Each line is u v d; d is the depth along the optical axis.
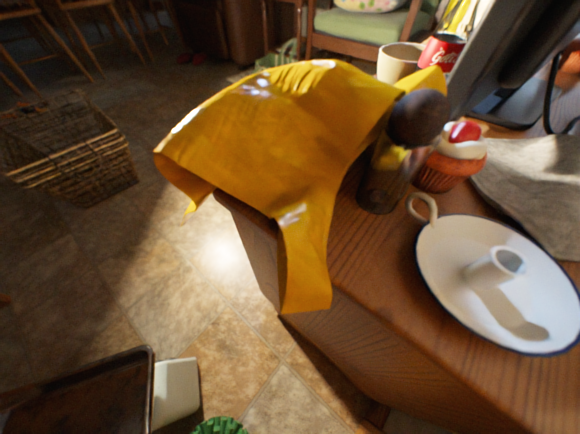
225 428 0.464
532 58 0.227
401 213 0.244
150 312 0.710
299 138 0.207
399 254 0.214
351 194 0.262
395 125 0.168
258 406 0.567
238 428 0.491
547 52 0.221
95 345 0.655
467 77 0.222
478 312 0.179
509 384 0.152
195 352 0.641
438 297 0.173
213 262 0.814
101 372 0.406
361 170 0.288
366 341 0.274
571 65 0.457
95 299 0.737
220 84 1.747
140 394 0.388
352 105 0.178
